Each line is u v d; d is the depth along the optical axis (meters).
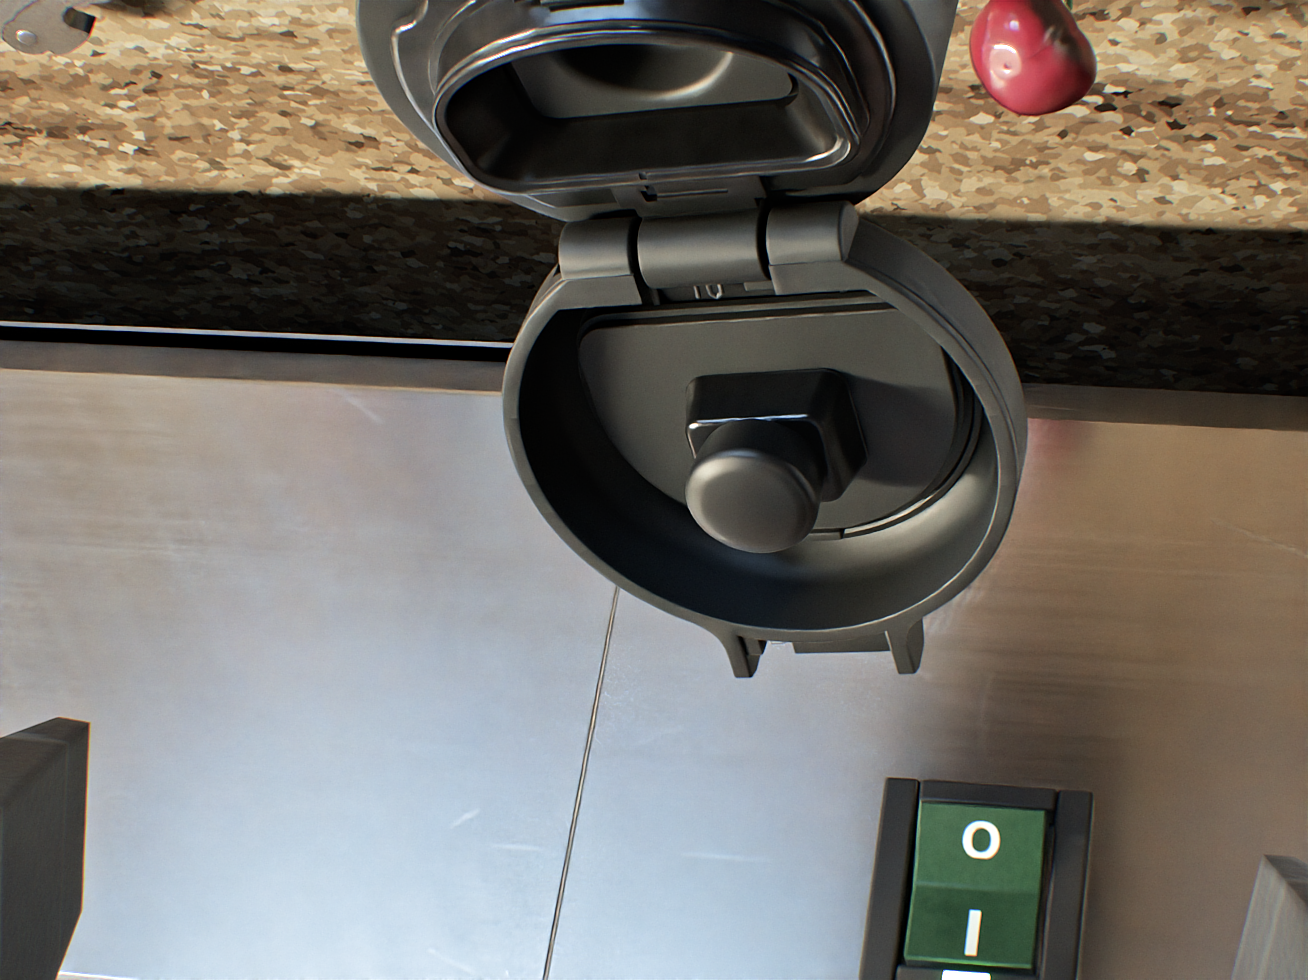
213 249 0.734
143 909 0.570
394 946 0.559
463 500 0.611
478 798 0.574
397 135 0.686
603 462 0.384
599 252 0.349
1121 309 0.699
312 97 0.679
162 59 0.675
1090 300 0.698
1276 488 0.587
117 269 0.747
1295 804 0.550
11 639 0.608
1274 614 0.572
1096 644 0.574
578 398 0.380
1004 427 0.350
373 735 0.584
